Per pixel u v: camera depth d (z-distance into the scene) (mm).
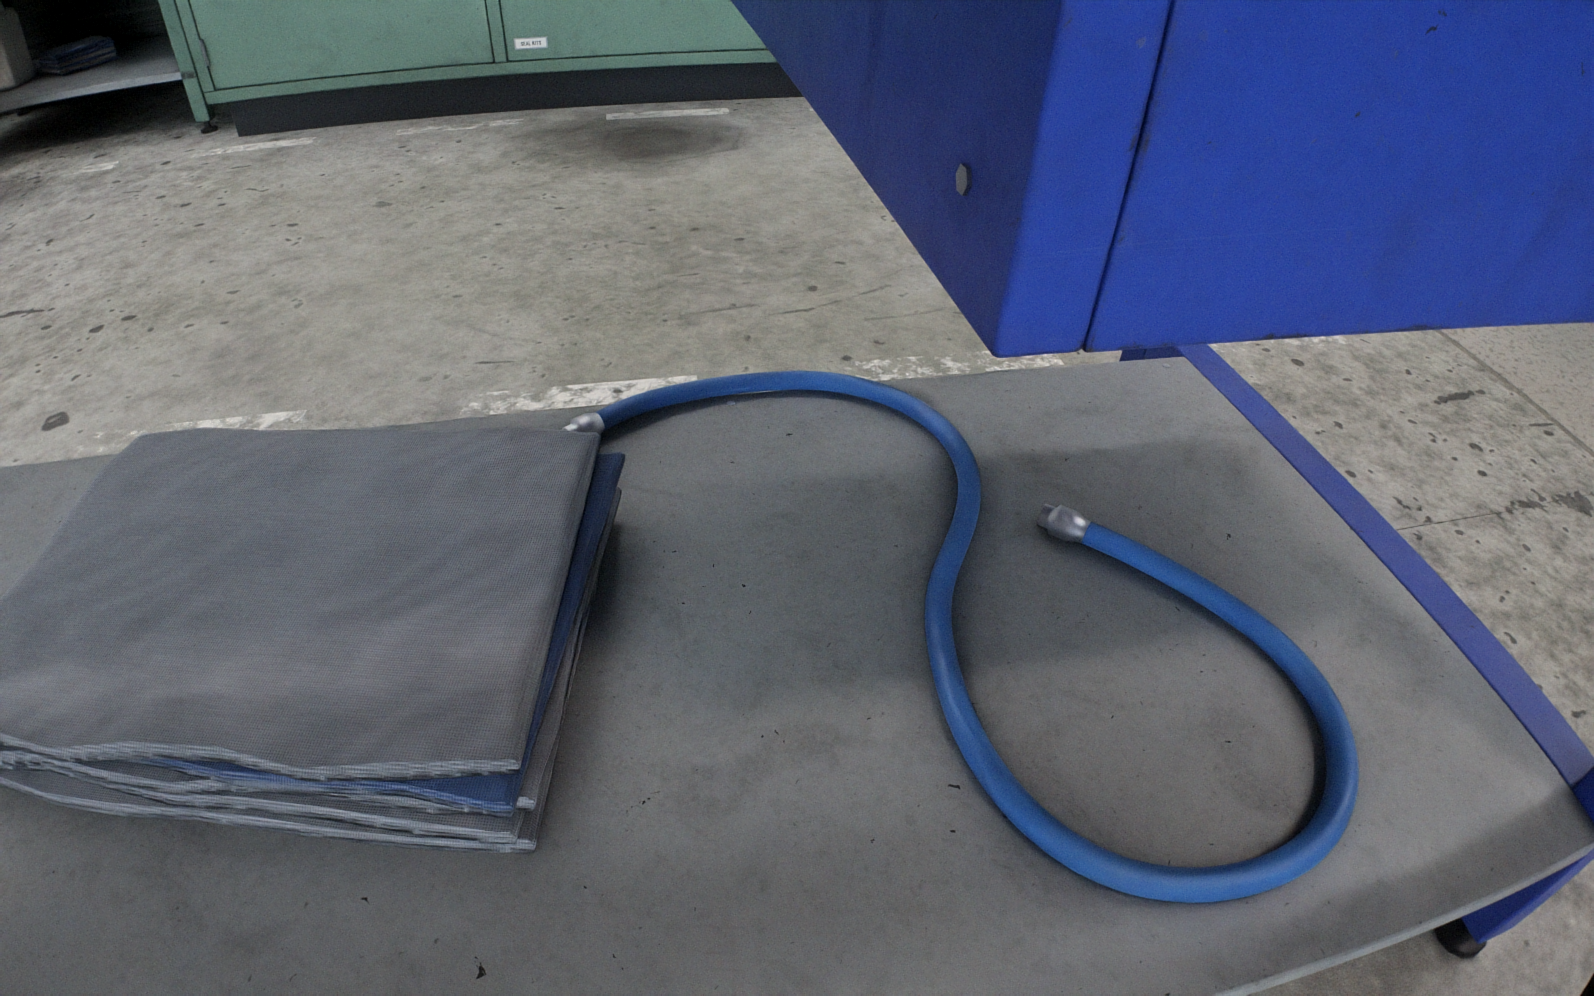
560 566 466
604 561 576
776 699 490
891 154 234
